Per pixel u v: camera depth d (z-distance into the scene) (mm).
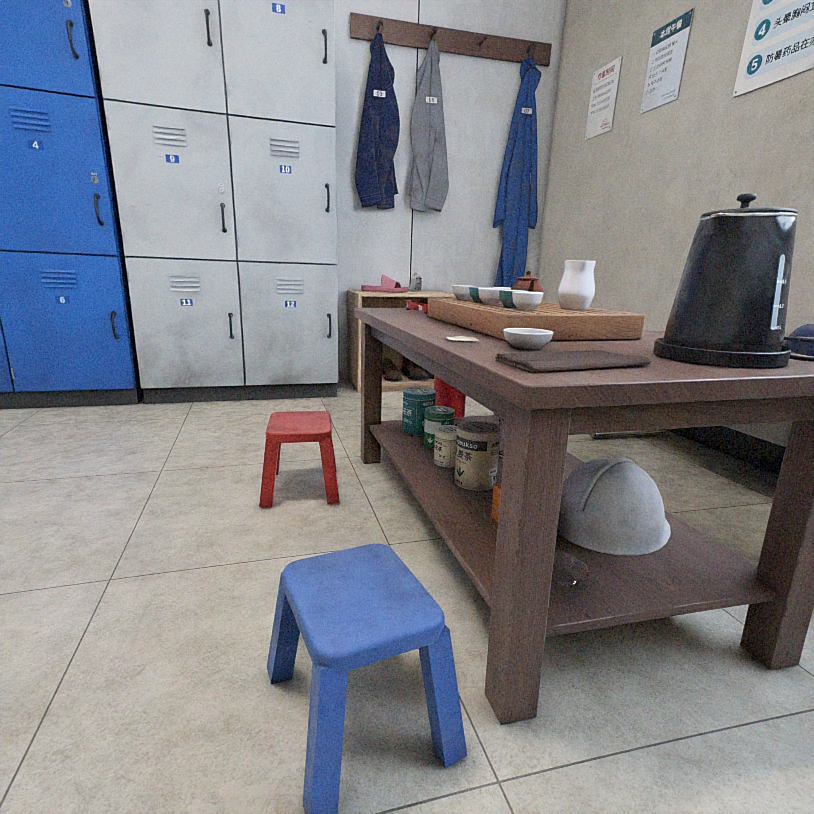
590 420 684
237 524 1315
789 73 1684
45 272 2117
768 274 734
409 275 2966
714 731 772
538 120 2927
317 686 607
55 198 2061
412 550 1216
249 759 703
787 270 742
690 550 989
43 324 2164
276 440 1378
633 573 907
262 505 1397
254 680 831
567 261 1076
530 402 606
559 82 2882
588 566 922
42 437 1911
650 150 2251
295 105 2191
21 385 2203
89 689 812
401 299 2971
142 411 2268
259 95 2147
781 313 752
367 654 618
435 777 685
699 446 2023
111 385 2292
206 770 688
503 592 729
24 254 2084
